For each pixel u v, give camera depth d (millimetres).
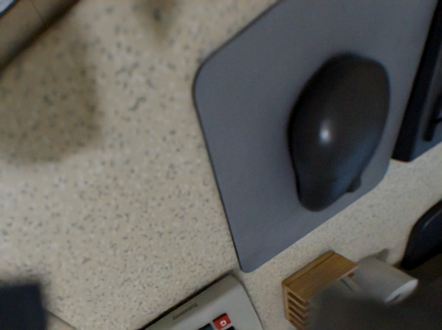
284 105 169
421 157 263
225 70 143
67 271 194
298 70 157
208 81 143
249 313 263
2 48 630
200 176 184
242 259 256
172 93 144
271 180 205
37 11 613
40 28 631
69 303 216
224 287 255
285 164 200
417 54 180
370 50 166
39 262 181
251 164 188
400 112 209
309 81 164
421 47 178
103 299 227
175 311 264
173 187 182
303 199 212
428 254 410
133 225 190
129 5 115
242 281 288
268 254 267
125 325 262
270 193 214
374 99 151
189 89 146
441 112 199
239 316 262
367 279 346
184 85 144
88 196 164
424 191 307
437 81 186
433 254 418
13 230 160
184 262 235
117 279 218
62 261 187
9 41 626
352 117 152
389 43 168
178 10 123
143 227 194
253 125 170
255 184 202
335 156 165
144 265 219
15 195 148
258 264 272
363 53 166
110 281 217
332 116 151
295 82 161
